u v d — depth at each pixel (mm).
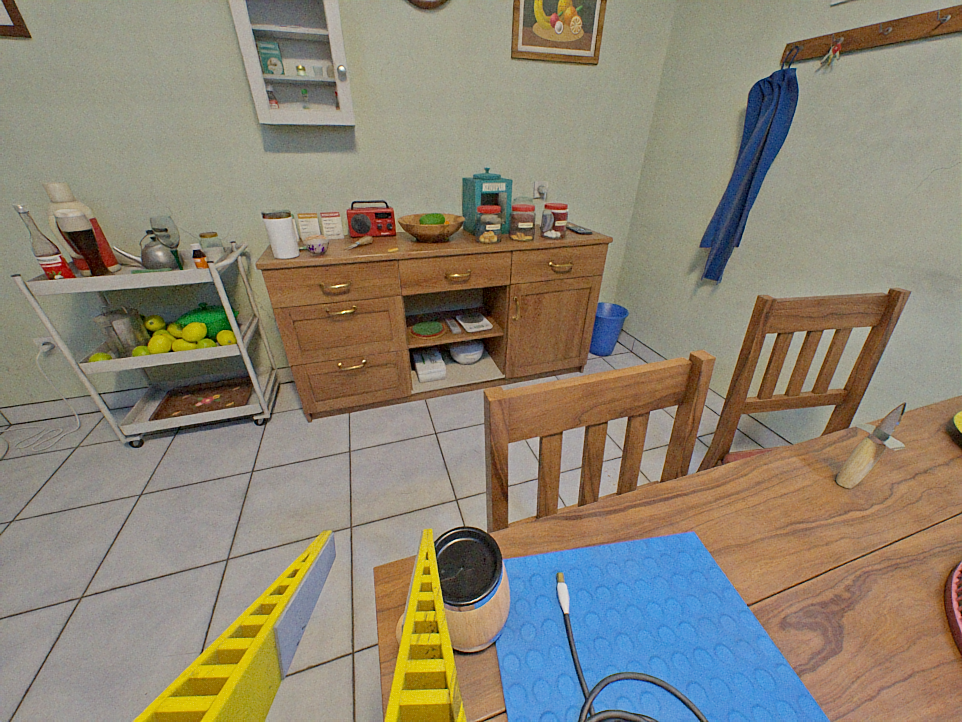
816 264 1388
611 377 603
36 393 1765
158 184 1525
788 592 442
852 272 1289
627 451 688
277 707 907
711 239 1665
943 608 427
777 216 1492
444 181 1855
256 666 107
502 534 505
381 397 1859
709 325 1869
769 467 613
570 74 1791
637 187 2198
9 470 1552
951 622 410
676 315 2062
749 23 1484
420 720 94
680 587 442
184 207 1588
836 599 435
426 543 156
